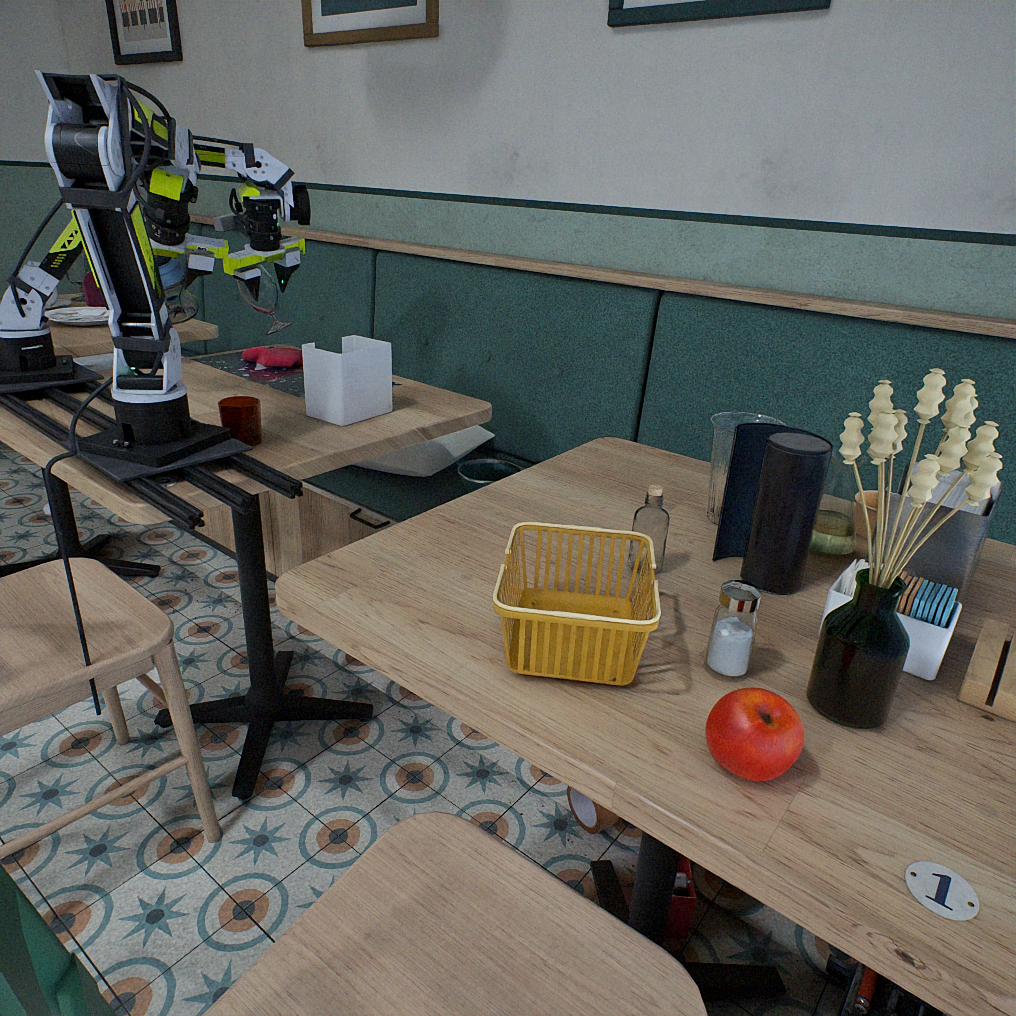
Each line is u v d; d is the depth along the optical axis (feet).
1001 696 2.079
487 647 2.282
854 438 1.804
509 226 6.030
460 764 5.199
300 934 2.412
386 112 6.500
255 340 8.223
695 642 2.362
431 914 2.497
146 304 3.310
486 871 2.659
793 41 4.400
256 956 3.887
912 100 4.122
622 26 4.983
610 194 5.398
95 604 4.110
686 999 2.282
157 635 3.871
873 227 4.411
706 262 5.096
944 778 1.867
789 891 1.567
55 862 4.347
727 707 1.787
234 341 8.478
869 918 1.498
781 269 4.802
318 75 6.884
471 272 6.146
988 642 2.297
